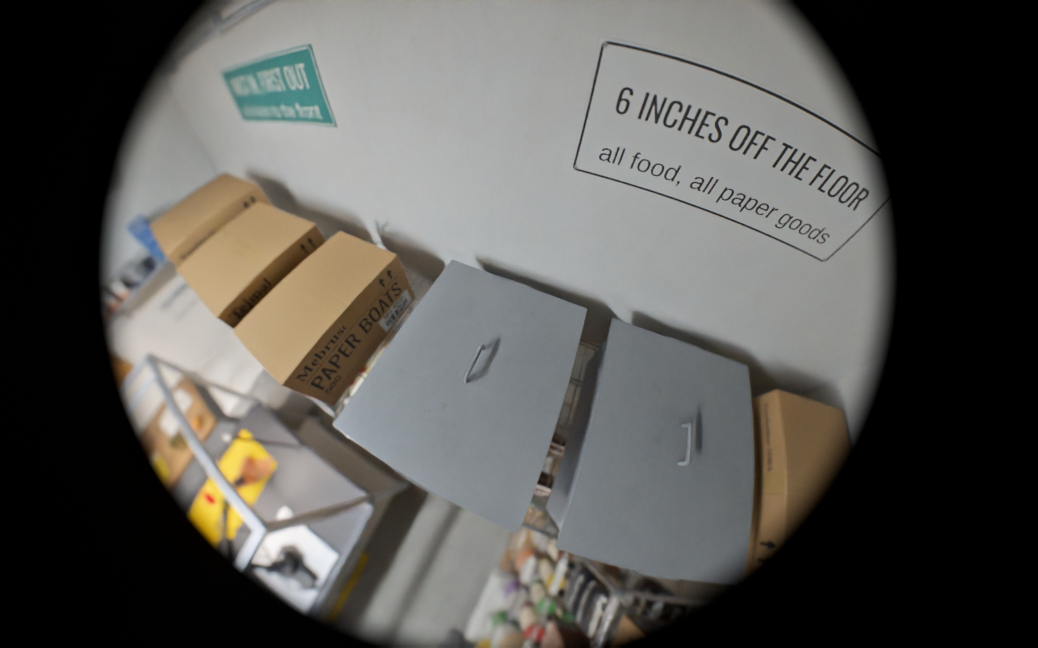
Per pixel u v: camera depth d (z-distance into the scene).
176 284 1.152
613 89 0.287
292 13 0.341
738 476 0.308
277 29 0.377
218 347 1.453
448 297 0.553
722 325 0.490
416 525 1.487
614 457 0.354
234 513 0.838
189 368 1.300
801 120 0.196
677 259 0.432
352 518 0.971
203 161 1.127
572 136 0.361
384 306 0.659
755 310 0.420
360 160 0.599
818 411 0.342
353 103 0.471
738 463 0.323
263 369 1.412
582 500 0.314
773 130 0.223
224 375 1.329
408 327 0.501
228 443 1.086
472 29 0.296
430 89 0.391
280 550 0.771
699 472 0.324
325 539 0.876
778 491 0.274
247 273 0.525
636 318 0.603
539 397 0.421
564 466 0.465
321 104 0.500
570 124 0.349
